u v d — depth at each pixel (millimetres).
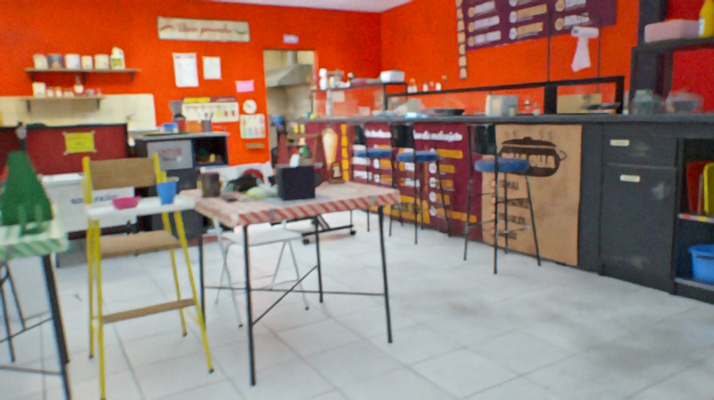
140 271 3993
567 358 2392
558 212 3698
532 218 3714
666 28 3222
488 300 3137
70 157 4505
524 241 3979
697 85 4535
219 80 7821
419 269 3787
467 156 4410
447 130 4586
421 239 4645
